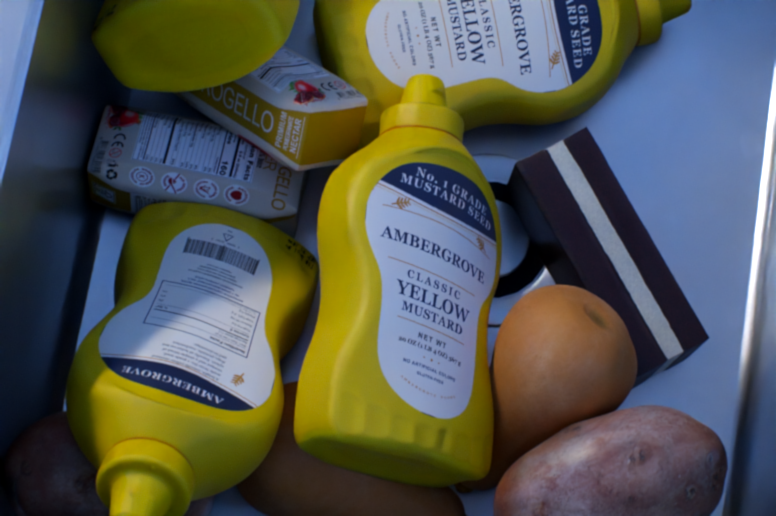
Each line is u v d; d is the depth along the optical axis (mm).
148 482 718
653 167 911
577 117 915
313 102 810
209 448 737
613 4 871
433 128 818
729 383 885
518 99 867
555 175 851
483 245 817
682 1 894
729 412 881
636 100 919
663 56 927
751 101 923
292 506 807
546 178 851
